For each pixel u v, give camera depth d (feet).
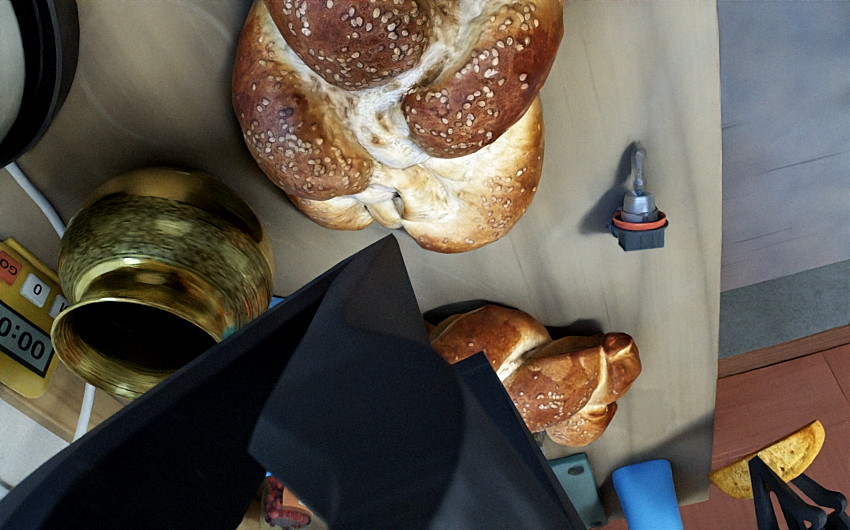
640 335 1.476
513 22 0.672
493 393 0.341
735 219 1.814
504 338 1.242
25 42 0.740
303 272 1.255
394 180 0.873
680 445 1.952
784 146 1.612
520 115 0.744
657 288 1.347
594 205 1.156
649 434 1.875
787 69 1.433
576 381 1.255
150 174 0.916
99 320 0.963
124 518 0.166
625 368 1.297
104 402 1.538
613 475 2.069
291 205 1.121
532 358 1.301
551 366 1.249
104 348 0.959
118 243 0.850
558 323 1.423
